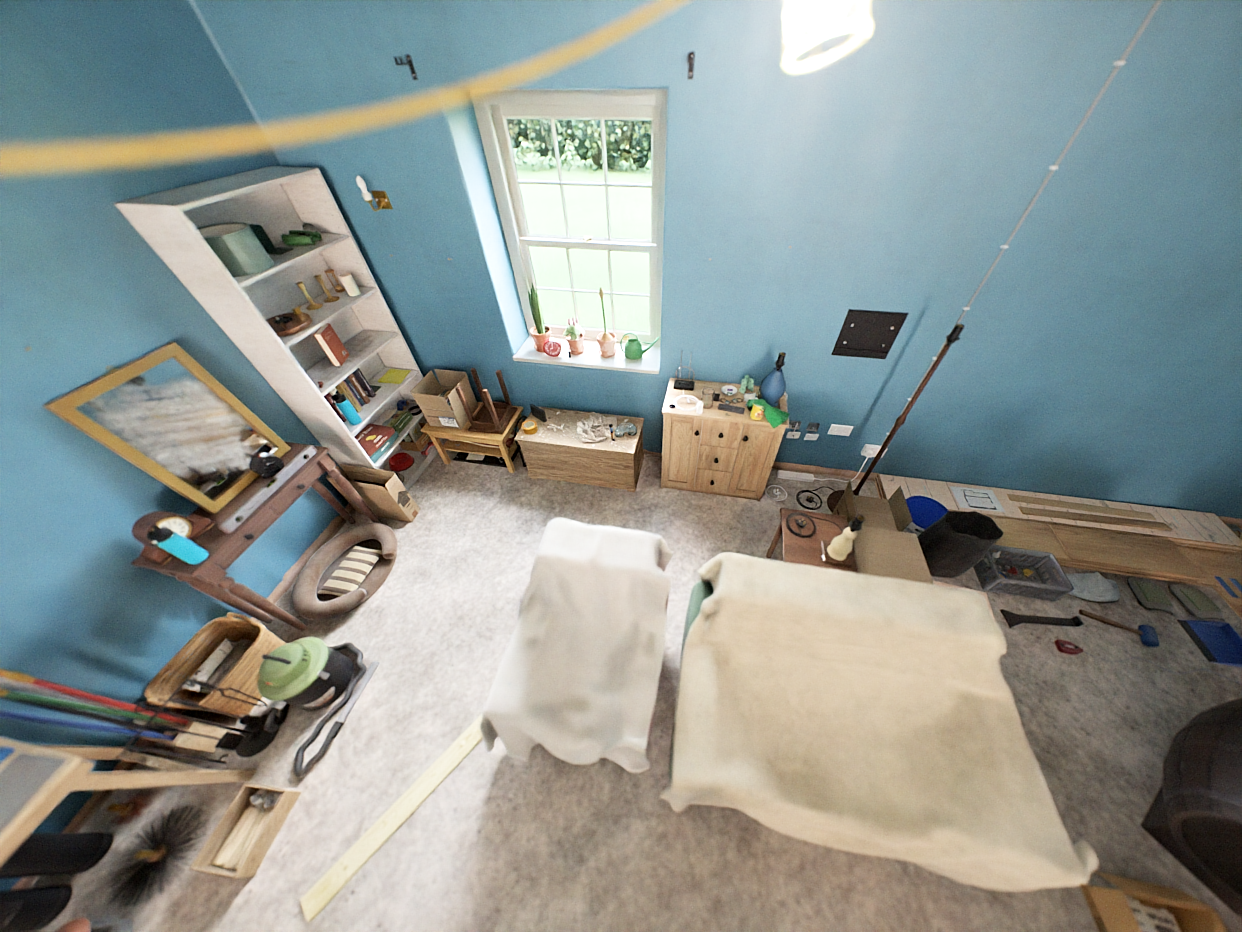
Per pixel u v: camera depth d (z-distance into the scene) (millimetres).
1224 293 1879
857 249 2008
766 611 1601
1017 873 1308
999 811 1342
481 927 1566
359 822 1782
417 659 2254
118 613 1806
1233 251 1766
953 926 1557
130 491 1791
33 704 1478
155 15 1694
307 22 1770
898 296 2132
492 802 1822
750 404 2413
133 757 1779
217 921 1590
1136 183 1663
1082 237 1819
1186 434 2405
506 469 3277
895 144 1704
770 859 1685
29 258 1462
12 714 1378
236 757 1954
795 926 1559
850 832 1426
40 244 1481
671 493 3079
